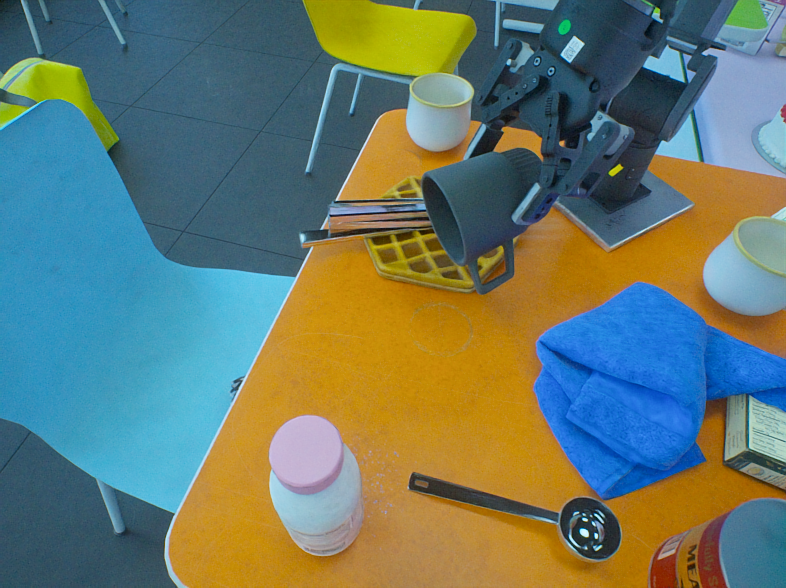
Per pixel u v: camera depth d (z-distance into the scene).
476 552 0.383
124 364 0.808
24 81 1.553
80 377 0.759
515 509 0.386
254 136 1.962
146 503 1.102
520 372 0.483
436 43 1.541
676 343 0.440
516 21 2.592
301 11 2.679
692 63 0.512
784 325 0.528
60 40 2.408
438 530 0.392
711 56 0.493
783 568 0.291
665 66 1.864
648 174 0.664
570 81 0.356
